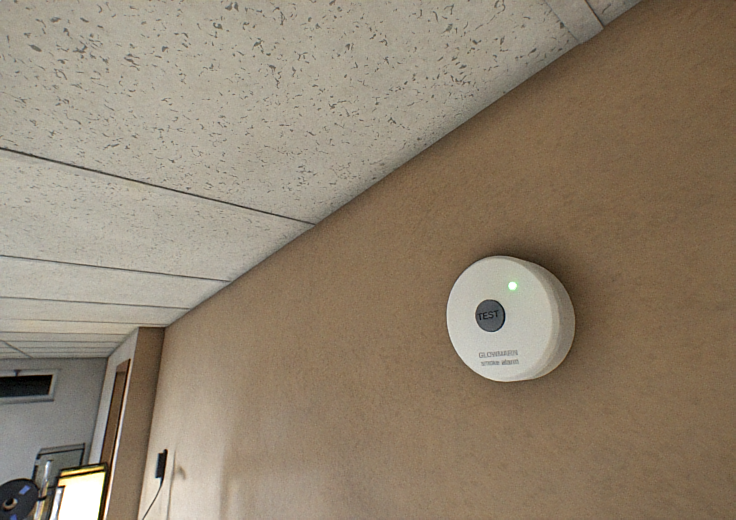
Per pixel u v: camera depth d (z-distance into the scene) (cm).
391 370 53.0
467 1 33.4
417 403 47.8
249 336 103.2
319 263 76.7
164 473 159.4
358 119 48.3
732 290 25.8
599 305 32.4
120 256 96.1
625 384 29.9
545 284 33.1
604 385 31.1
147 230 80.4
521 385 36.9
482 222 44.4
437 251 49.7
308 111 46.4
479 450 39.4
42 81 39.9
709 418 25.6
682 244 28.5
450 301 41.3
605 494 29.7
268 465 79.6
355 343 61.3
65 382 422.9
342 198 70.0
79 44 35.7
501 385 38.7
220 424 110.3
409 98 45.0
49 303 146.6
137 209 70.4
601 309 32.3
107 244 87.4
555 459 33.2
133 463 197.7
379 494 50.6
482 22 35.5
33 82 39.9
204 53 37.4
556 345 32.4
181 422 150.7
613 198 33.0
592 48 37.0
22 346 294.7
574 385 33.0
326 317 70.5
